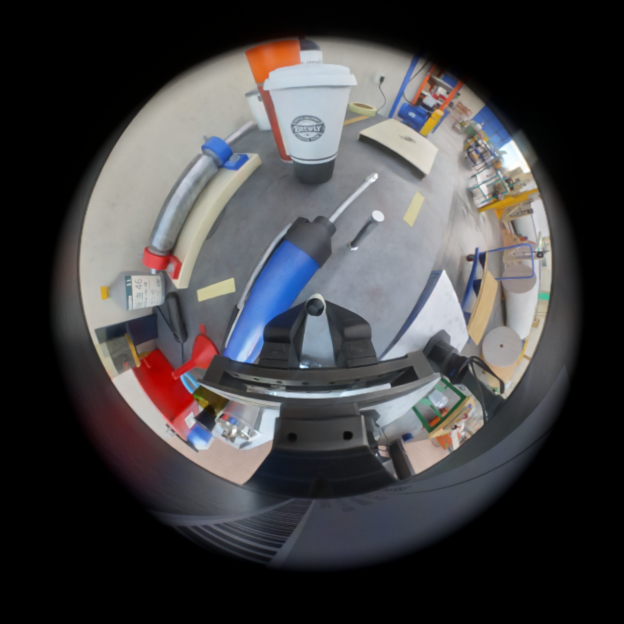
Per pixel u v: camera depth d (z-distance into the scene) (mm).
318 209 156
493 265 803
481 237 754
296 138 56
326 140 60
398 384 63
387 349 327
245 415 138
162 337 202
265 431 251
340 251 166
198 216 127
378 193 145
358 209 154
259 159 120
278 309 131
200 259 170
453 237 848
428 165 95
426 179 123
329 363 194
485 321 647
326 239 117
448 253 896
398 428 1424
